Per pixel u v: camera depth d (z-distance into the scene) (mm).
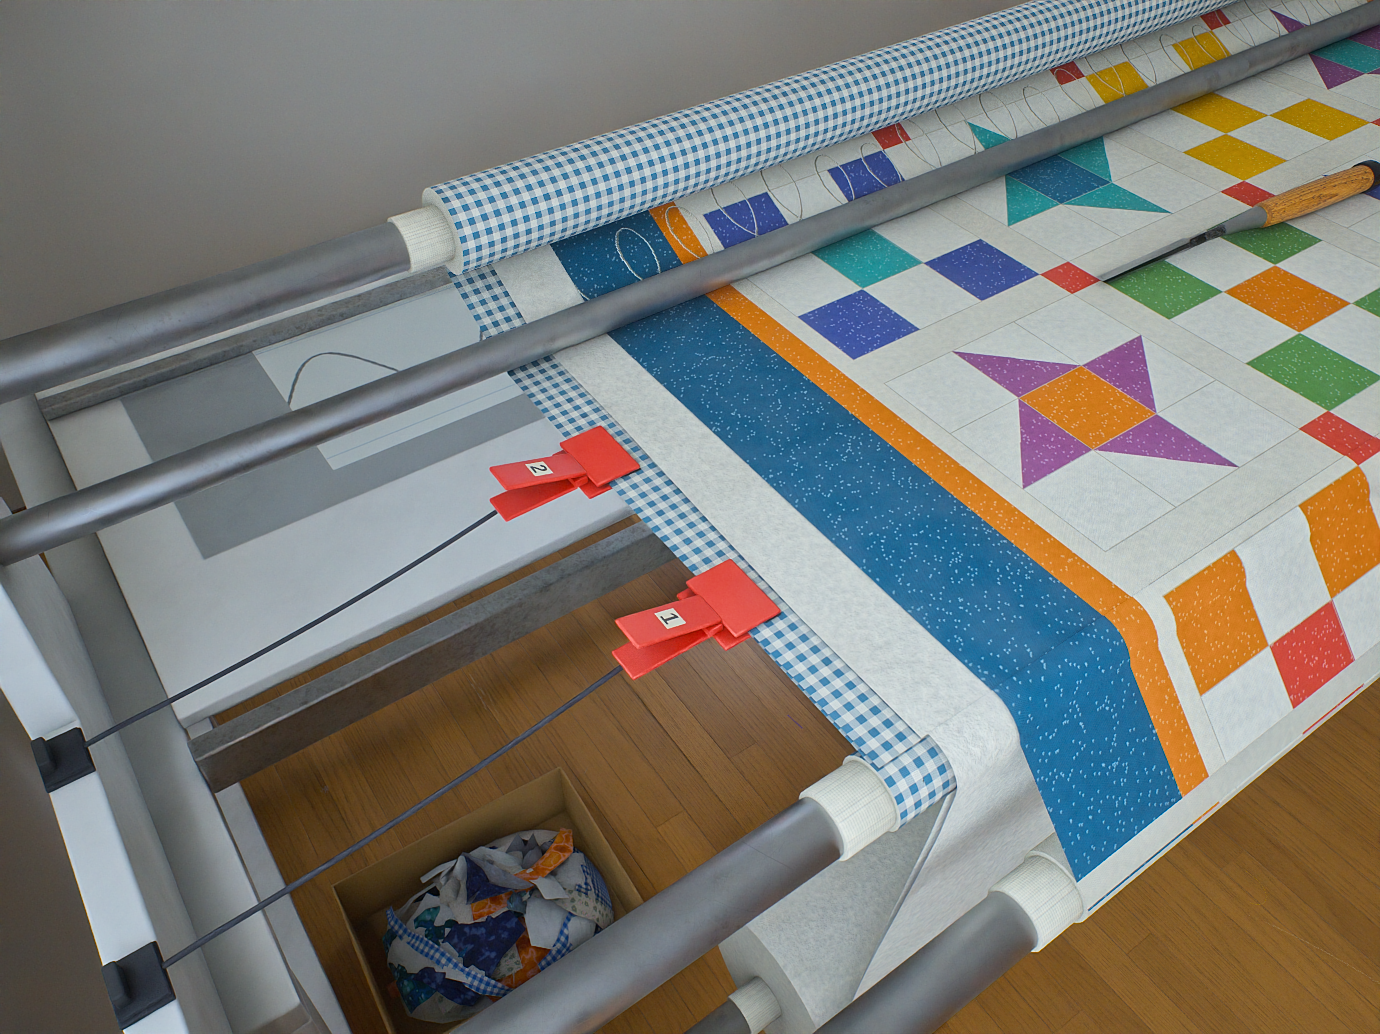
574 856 1584
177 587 1014
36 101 1697
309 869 1654
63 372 786
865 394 914
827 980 1116
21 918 1024
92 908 655
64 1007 1022
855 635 732
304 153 1987
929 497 826
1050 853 726
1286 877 1661
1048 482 839
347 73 1947
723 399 907
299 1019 780
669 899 612
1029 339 971
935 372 936
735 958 1244
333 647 969
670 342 963
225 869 836
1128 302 1013
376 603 1002
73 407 1185
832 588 761
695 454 859
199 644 967
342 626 983
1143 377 933
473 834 1615
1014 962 694
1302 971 1561
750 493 828
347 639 974
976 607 749
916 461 855
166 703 744
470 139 2166
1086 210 1131
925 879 798
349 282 878
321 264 860
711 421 887
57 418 1183
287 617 990
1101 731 728
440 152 2145
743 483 836
